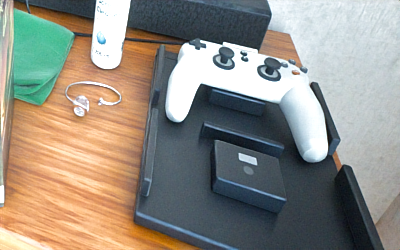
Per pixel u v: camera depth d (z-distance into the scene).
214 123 0.400
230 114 0.412
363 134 0.628
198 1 0.518
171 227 0.310
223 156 0.343
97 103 0.446
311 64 0.606
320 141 0.346
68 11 0.589
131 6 0.548
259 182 0.322
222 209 0.322
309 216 0.320
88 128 0.414
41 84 0.429
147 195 0.331
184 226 0.309
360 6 0.544
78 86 0.468
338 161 0.389
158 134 0.386
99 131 0.412
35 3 0.604
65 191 0.352
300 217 0.319
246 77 0.394
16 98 0.448
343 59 0.585
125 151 0.391
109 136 0.406
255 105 0.405
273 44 0.554
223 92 0.413
